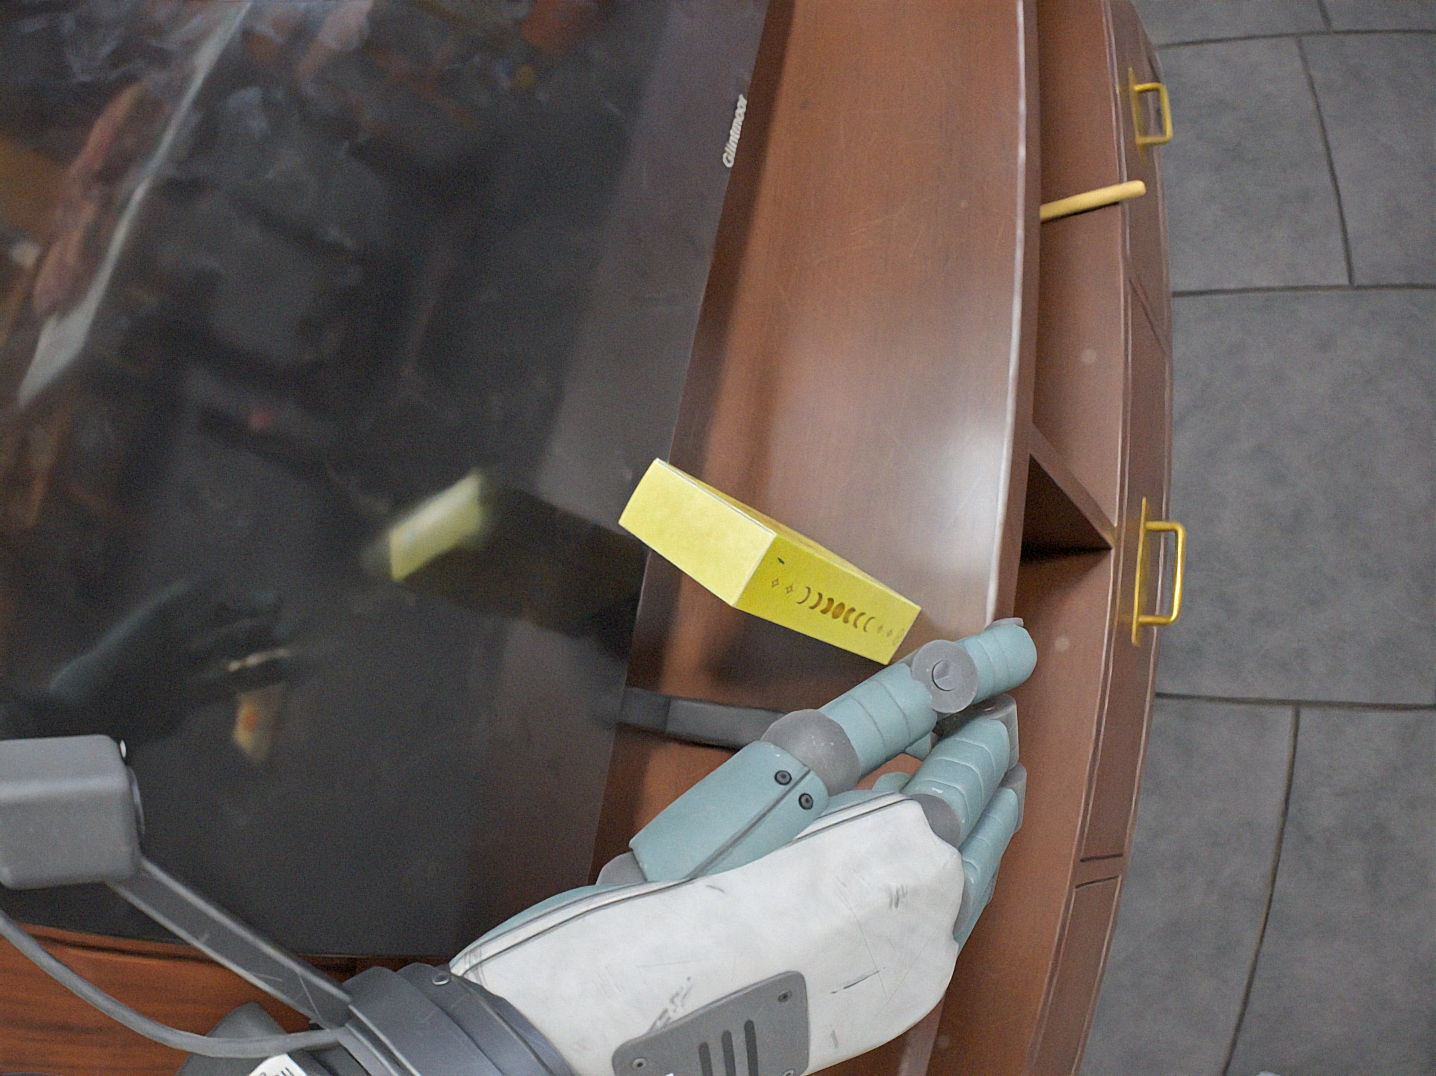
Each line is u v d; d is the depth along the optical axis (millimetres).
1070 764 621
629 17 451
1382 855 666
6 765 99
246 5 281
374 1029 130
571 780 433
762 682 477
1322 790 727
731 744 465
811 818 180
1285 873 725
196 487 290
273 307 310
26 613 237
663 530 373
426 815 368
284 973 128
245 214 297
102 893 252
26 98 217
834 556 443
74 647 252
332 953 327
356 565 344
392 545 357
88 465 256
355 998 138
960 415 450
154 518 277
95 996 104
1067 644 648
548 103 411
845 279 517
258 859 305
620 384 456
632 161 458
